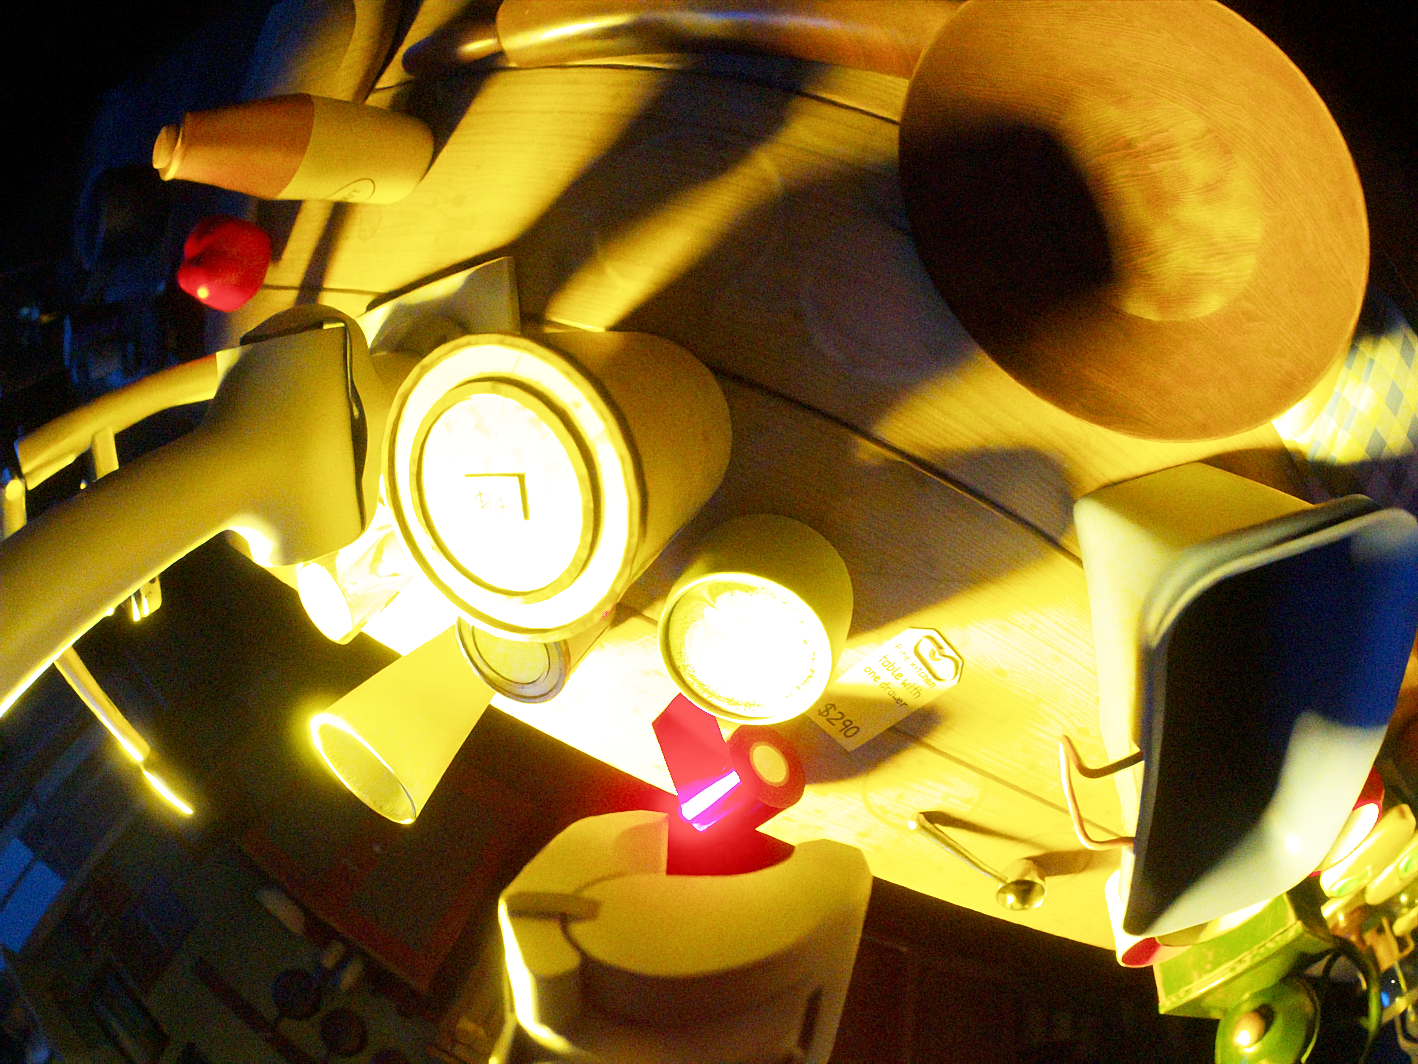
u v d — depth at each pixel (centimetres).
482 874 156.6
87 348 35.0
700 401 19.4
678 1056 7.1
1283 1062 15.5
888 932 189.8
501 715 167.7
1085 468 19.8
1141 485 17.8
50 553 5.2
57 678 122.4
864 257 17.3
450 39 9.0
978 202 13.9
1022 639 25.9
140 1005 74.0
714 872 183.2
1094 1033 183.3
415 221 18.8
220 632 192.0
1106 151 8.7
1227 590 18.1
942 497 23.0
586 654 29.0
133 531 8.4
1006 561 23.8
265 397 12.7
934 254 15.9
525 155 16.2
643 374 15.6
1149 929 17.7
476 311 21.2
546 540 16.0
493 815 175.8
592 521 15.0
